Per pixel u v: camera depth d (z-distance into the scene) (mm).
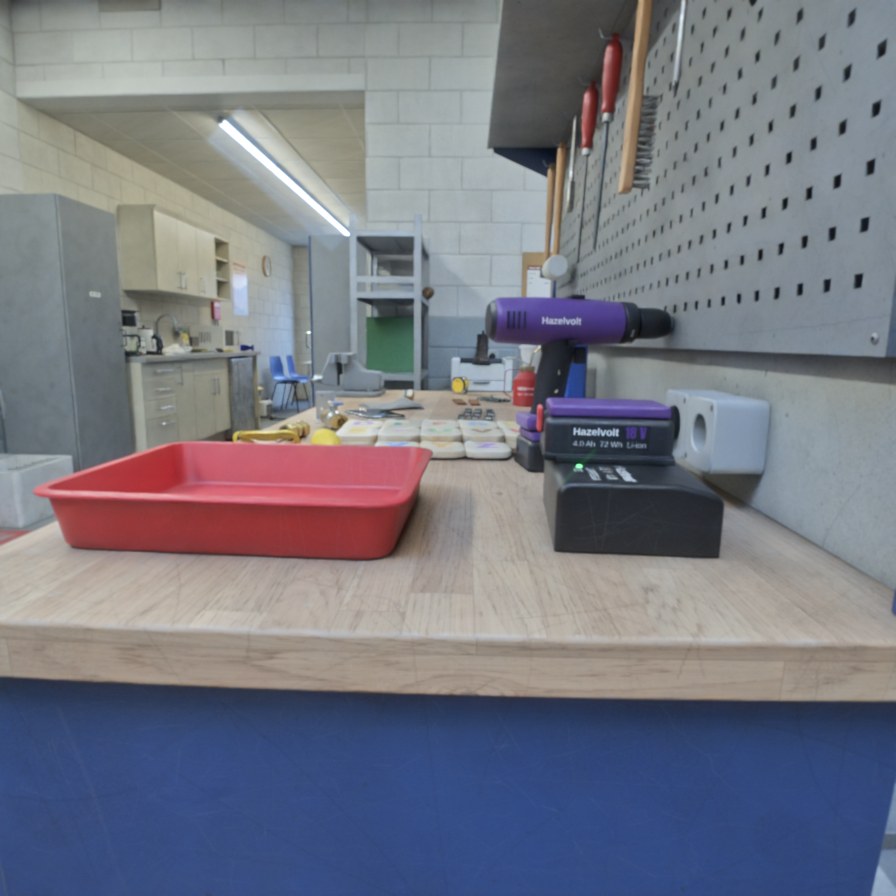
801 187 483
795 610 375
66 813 395
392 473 655
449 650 343
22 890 408
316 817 389
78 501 452
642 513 463
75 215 3641
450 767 379
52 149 4135
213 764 384
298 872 397
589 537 471
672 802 379
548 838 386
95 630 347
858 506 442
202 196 6524
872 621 359
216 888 402
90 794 391
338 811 387
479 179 3785
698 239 705
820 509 490
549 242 1695
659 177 852
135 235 4983
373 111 3730
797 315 489
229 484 665
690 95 731
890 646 335
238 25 3663
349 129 4418
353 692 371
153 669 351
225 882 401
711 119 667
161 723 380
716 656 338
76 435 3738
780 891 389
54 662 352
